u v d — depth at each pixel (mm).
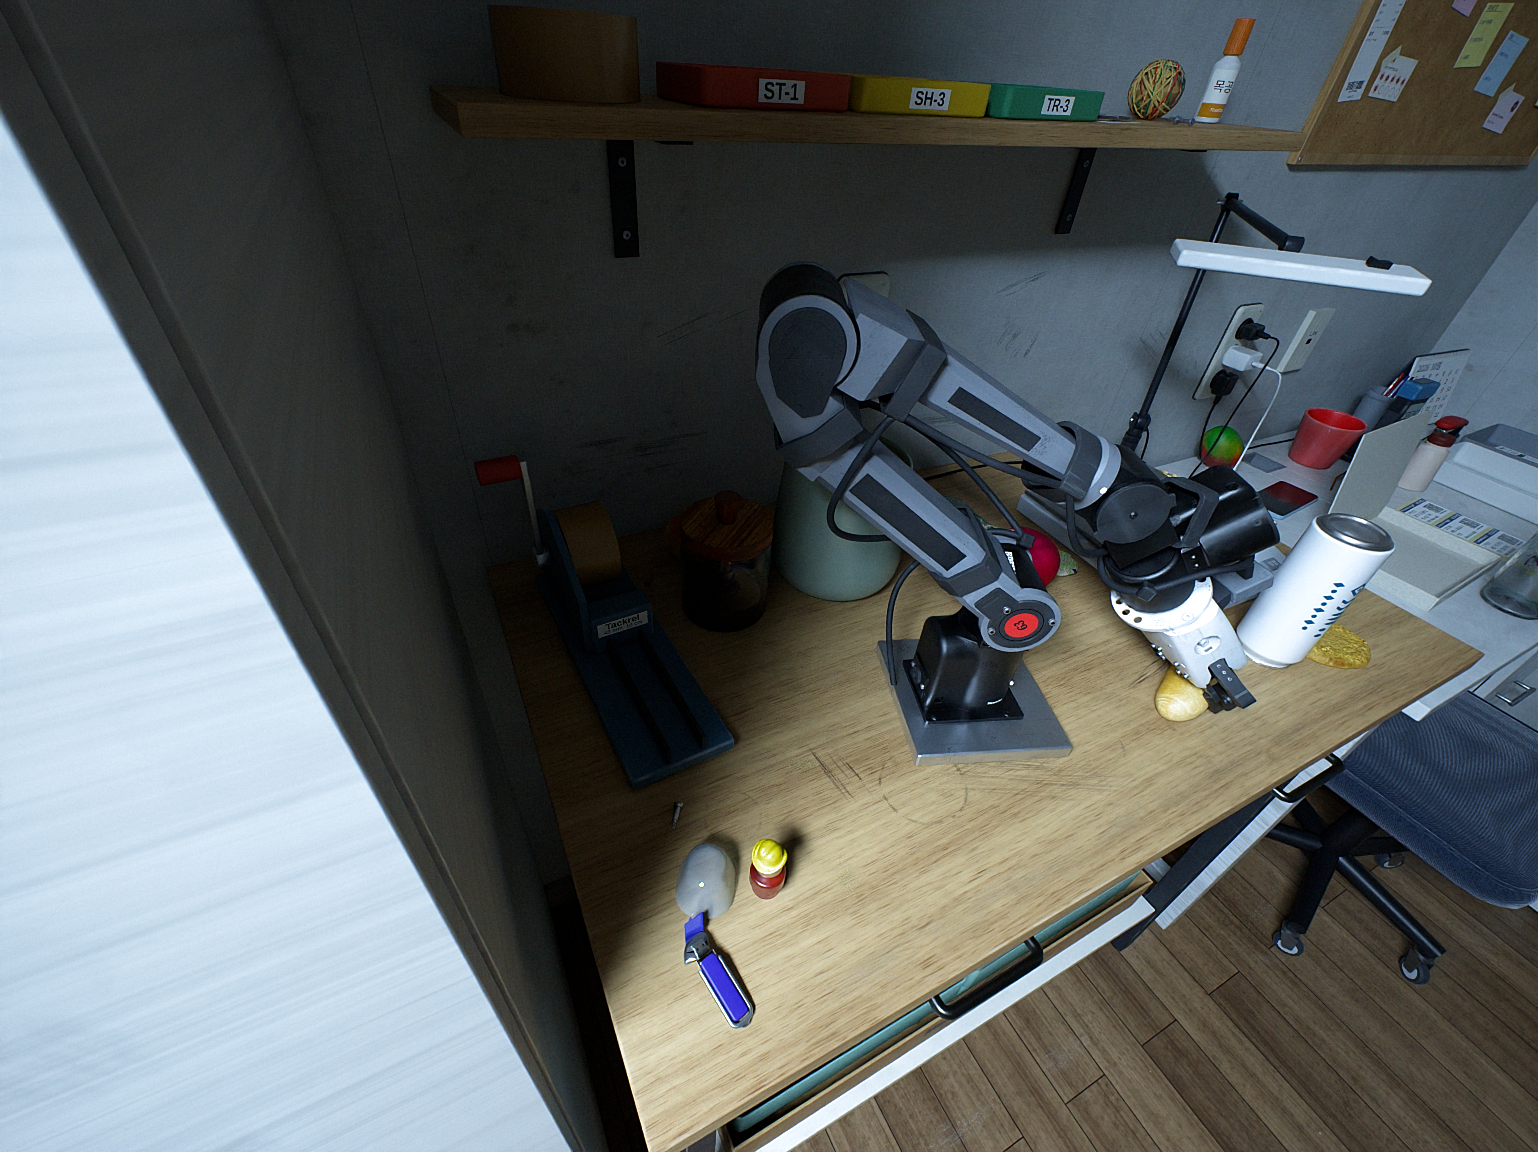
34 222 90
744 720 605
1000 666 561
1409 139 1071
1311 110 946
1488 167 1246
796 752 580
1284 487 1260
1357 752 1120
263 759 157
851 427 415
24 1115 192
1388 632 759
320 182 492
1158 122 715
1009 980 509
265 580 134
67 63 99
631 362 712
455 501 715
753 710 615
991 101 588
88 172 103
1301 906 1265
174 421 110
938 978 443
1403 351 1547
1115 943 1275
